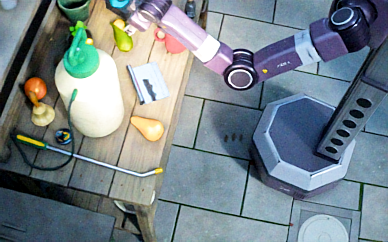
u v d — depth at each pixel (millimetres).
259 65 1335
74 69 1303
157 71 1693
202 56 1340
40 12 2045
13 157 1530
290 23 2883
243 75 1352
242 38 2819
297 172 2180
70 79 1335
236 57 1362
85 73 1302
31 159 1530
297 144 2234
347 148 2238
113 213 2016
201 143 2507
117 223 1997
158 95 1650
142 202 1480
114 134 1582
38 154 1539
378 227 2321
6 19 1203
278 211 2351
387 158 2496
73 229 1449
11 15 1209
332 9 1341
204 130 2541
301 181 2193
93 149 1555
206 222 2318
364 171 2459
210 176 2425
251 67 1341
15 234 1431
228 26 2855
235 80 1367
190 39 1302
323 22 1268
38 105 1530
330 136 2041
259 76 1358
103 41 1748
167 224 2307
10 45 1165
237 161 2467
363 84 1652
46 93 1643
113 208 2026
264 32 2845
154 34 1698
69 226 1452
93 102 1367
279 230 2308
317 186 2206
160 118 1613
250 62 1354
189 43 1309
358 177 2443
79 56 1283
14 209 1470
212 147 2498
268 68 1335
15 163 1521
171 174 2423
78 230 1450
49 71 1684
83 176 1511
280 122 2283
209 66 1358
